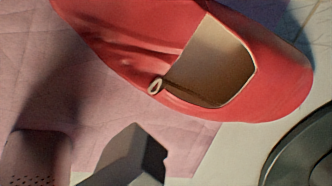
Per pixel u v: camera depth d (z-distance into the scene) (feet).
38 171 0.646
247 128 0.989
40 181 0.625
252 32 0.619
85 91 0.745
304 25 0.799
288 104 0.902
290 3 0.755
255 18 0.753
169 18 0.588
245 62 0.795
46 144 0.724
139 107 0.819
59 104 0.747
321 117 1.000
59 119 0.773
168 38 0.599
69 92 0.735
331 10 0.802
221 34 0.726
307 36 0.831
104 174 0.204
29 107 0.730
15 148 0.685
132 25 0.615
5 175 0.616
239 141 1.017
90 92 0.751
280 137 1.064
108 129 0.835
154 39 0.607
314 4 0.776
